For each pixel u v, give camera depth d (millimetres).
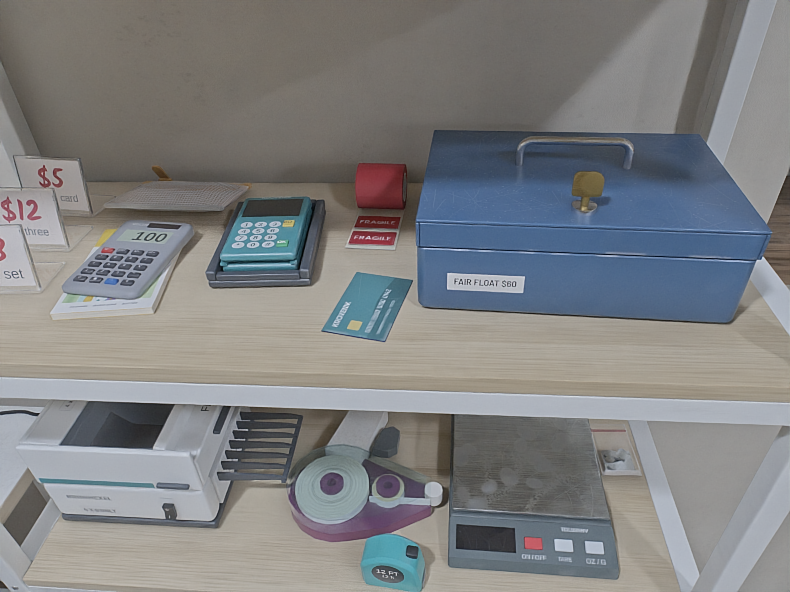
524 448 757
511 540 669
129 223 585
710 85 603
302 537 704
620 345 444
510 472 728
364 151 677
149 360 449
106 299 503
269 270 514
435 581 656
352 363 438
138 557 691
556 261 441
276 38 608
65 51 634
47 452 642
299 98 645
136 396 464
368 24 593
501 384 424
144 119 674
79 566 685
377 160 682
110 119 677
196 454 651
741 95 570
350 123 658
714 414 426
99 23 613
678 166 491
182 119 670
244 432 753
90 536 715
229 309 497
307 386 442
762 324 458
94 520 721
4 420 952
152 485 664
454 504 695
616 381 415
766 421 426
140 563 685
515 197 457
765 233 405
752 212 426
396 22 590
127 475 657
